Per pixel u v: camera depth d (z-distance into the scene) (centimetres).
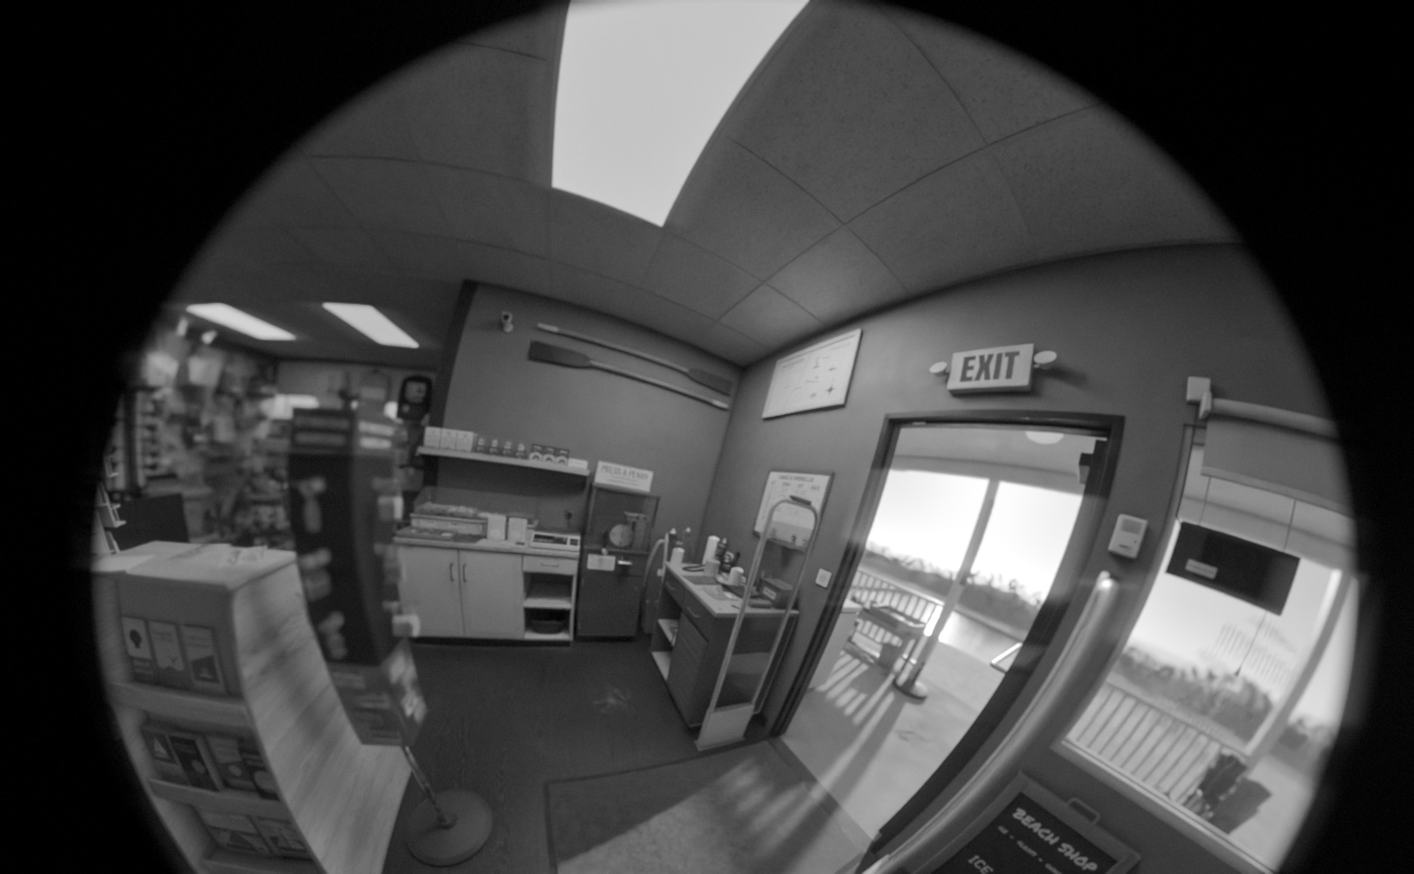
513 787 97.6
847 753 169.2
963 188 37.2
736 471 236.9
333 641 33.5
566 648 213.1
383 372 244.6
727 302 145.2
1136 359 35.4
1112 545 49.0
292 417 21.2
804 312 138.8
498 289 128.6
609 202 70.5
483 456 160.3
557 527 208.5
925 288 89.7
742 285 126.0
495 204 61.6
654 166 53.0
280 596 32.0
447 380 140.8
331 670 36.2
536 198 63.3
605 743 139.6
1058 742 56.9
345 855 32.5
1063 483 180.5
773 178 55.4
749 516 216.1
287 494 27.0
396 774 70.5
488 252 93.7
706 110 30.4
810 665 159.8
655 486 248.6
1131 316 31.8
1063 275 44.0
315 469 26.6
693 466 257.3
